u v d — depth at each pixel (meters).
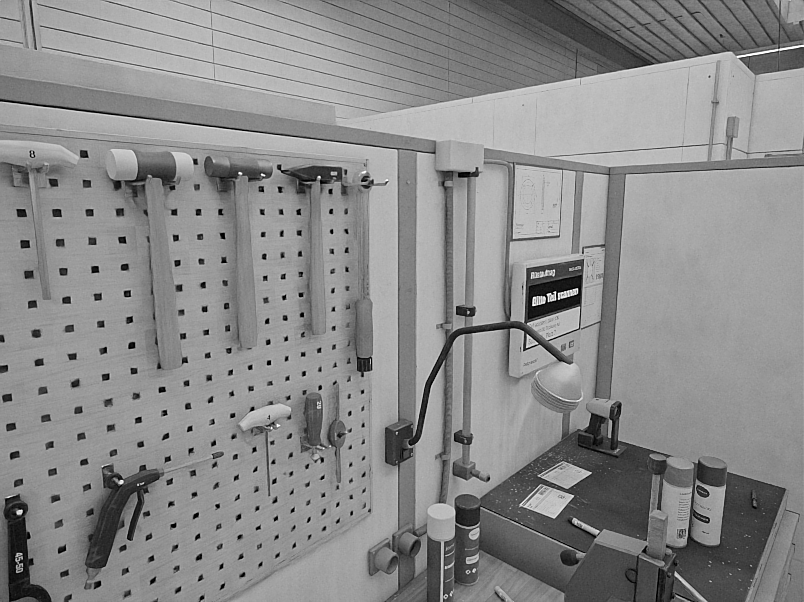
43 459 0.689
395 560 1.228
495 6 7.182
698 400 1.879
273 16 5.142
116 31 4.147
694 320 1.855
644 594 0.923
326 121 1.062
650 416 2.000
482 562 1.410
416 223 1.211
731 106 3.370
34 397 0.674
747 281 1.733
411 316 1.232
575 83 3.893
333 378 1.051
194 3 4.568
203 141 0.817
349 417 1.097
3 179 0.625
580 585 1.012
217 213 0.830
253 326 0.861
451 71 7.235
